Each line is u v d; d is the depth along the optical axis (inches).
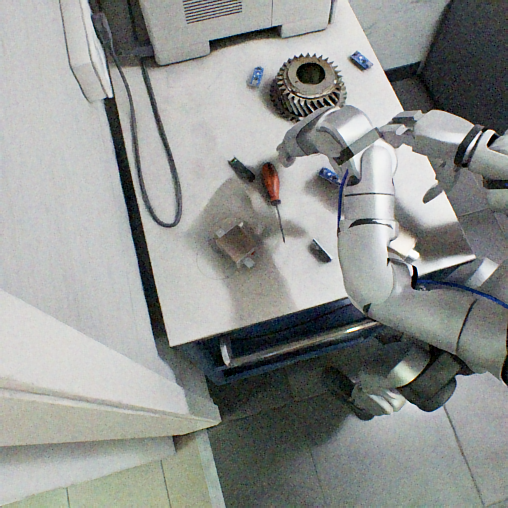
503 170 23.05
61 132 20.00
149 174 31.75
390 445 56.21
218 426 57.62
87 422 17.57
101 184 25.75
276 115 33.17
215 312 28.19
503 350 17.41
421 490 54.31
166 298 28.59
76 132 22.94
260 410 58.15
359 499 54.20
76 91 25.66
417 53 71.22
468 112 66.06
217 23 32.55
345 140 20.89
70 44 25.95
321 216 30.24
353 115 20.99
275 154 32.01
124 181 34.77
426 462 55.38
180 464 56.18
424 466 55.23
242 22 33.03
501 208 24.30
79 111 25.04
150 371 22.86
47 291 13.46
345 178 22.15
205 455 56.37
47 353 11.16
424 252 29.15
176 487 55.27
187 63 35.13
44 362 10.84
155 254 29.65
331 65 32.28
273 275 28.91
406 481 54.71
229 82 34.35
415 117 26.81
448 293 19.50
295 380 59.33
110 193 27.74
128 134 32.98
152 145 32.58
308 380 59.28
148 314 29.41
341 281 28.64
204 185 31.32
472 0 58.43
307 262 29.15
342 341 56.01
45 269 13.78
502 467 54.86
